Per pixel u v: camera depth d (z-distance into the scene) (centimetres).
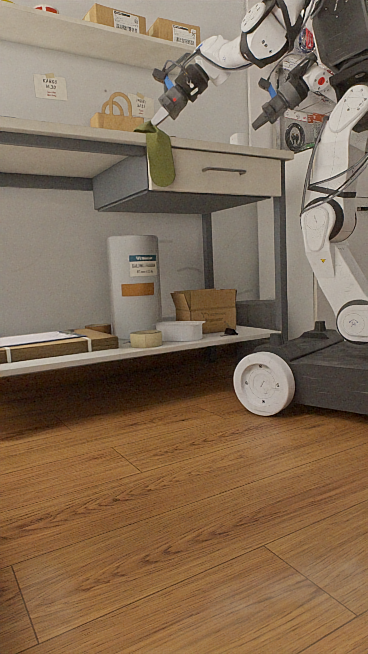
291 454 114.4
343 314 143.9
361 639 57.3
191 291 198.9
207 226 222.8
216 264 235.9
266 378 144.1
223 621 61.2
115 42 182.6
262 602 64.4
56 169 174.3
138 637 59.2
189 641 58.2
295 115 245.5
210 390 178.8
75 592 68.2
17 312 188.2
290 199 218.1
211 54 135.4
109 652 57.1
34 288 190.8
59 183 185.9
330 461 109.3
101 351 155.0
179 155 151.8
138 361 216.7
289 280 224.3
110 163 168.9
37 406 167.8
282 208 178.5
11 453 123.8
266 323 217.5
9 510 93.3
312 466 107.1
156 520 86.9
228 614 62.4
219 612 62.9
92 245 201.8
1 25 166.6
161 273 220.2
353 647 56.1
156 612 63.4
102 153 143.0
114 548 78.7
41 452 123.5
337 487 96.5
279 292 182.5
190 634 59.3
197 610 63.4
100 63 196.8
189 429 135.9
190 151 153.7
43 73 185.4
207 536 80.9
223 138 231.5
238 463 110.6
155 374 211.3
